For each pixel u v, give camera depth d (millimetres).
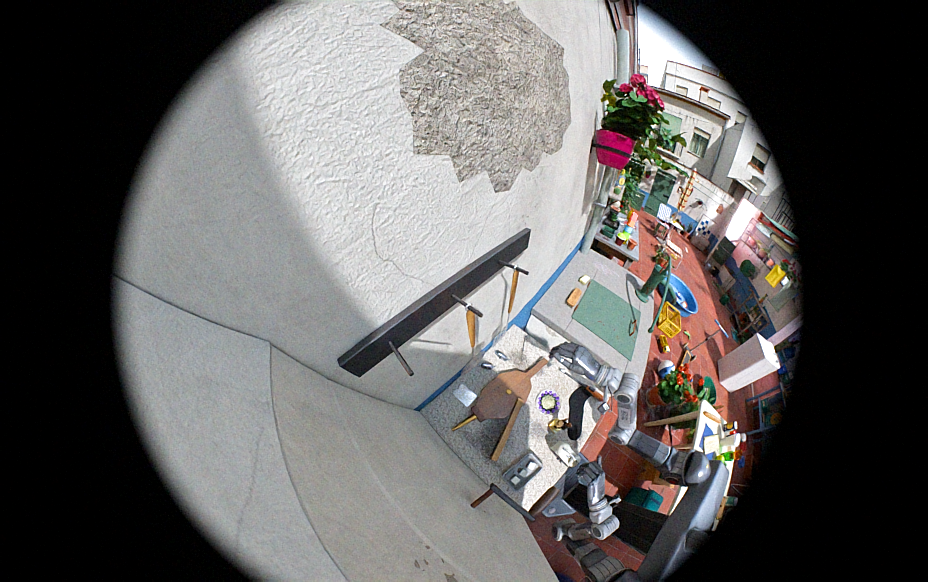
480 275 351
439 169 183
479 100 140
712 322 986
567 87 185
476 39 64
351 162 116
